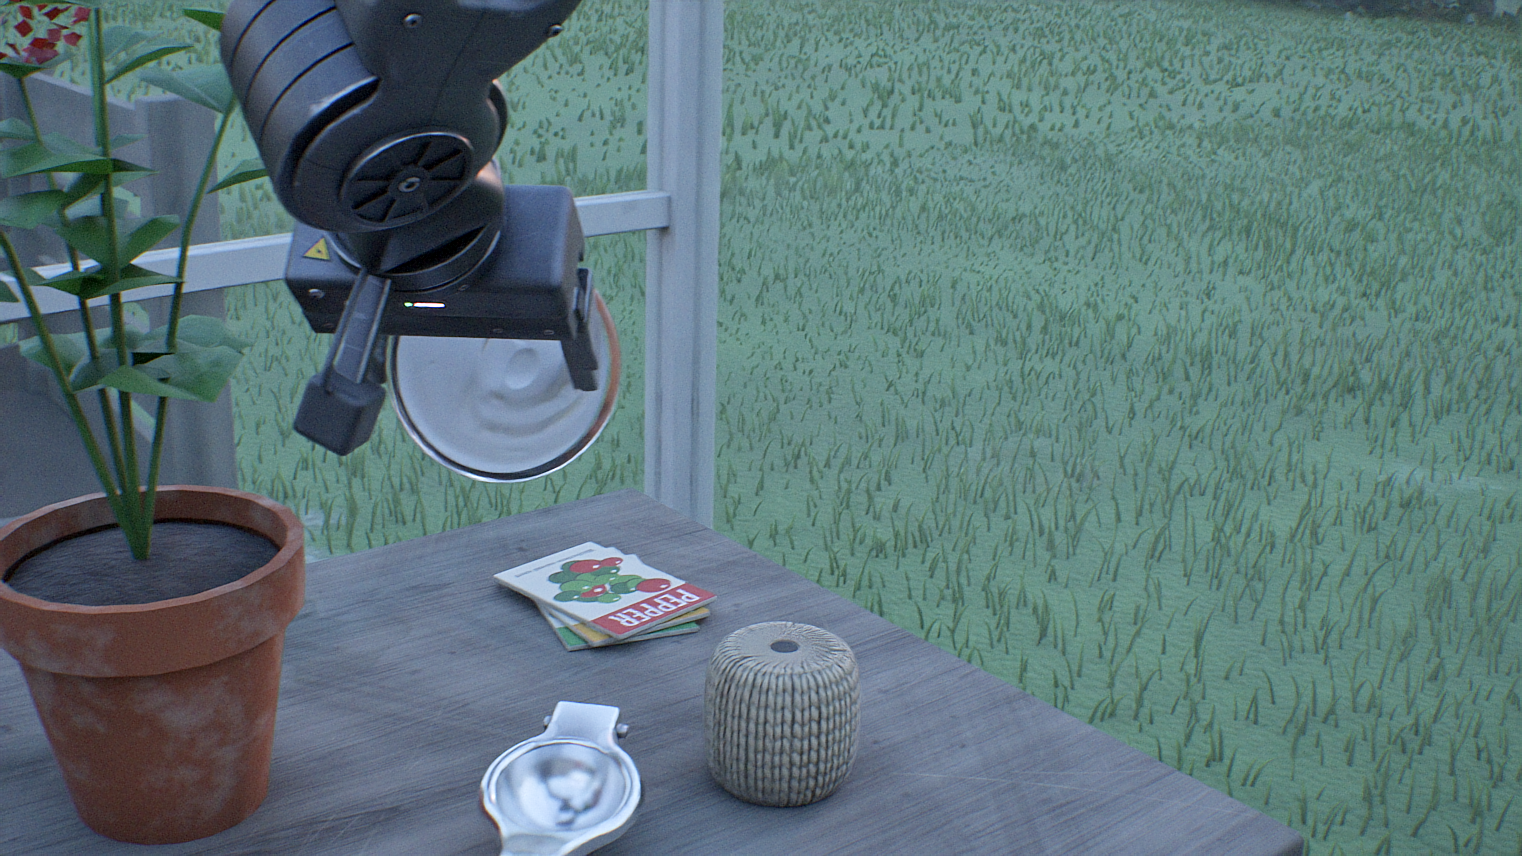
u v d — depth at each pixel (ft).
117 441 2.291
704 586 3.292
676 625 3.083
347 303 1.842
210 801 2.317
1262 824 2.446
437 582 3.273
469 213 1.836
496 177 1.864
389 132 1.590
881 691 2.870
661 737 2.695
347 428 1.853
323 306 2.059
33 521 2.395
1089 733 2.730
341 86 1.552
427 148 1.622
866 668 2.956
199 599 2.143
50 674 2.174
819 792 2.482
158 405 2.283
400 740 2.654
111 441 2.287
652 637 3.051
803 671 2.435
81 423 2.204
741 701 2.436
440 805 2.465
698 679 2.900
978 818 2.468
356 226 1.709
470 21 1.521
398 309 2.055
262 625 2.241
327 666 2.899
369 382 1.900
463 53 1.558
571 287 2.063
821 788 2.486
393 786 2.513
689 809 2.480
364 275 1.856
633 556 3.398
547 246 2.003
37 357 2.269
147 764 2.237
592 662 2.953
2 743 2.568
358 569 3.323
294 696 2.784
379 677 2.867
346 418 1.850
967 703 2.831
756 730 2.432
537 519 3.617
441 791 2.505
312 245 2.019
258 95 1.613
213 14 2.167
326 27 1.579
